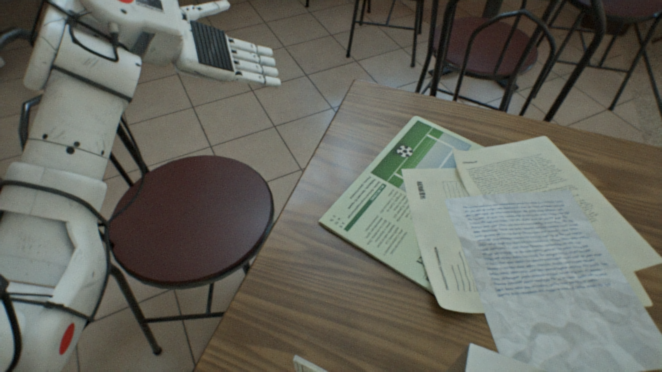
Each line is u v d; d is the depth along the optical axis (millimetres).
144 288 1339
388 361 491
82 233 419
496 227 611
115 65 444
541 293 549
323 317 525
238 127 1851
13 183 392
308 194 656
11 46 2239
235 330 512
